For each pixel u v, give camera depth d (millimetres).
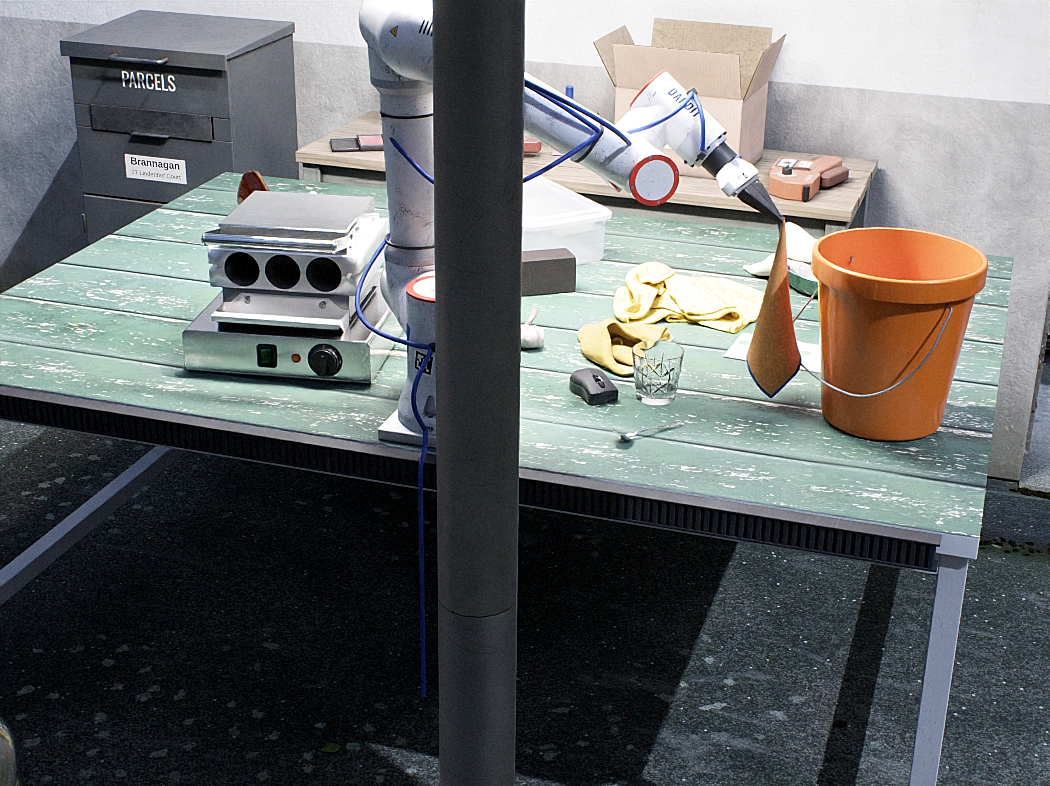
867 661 3210
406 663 3181
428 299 2313
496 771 769
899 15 3629
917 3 3606
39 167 4563
